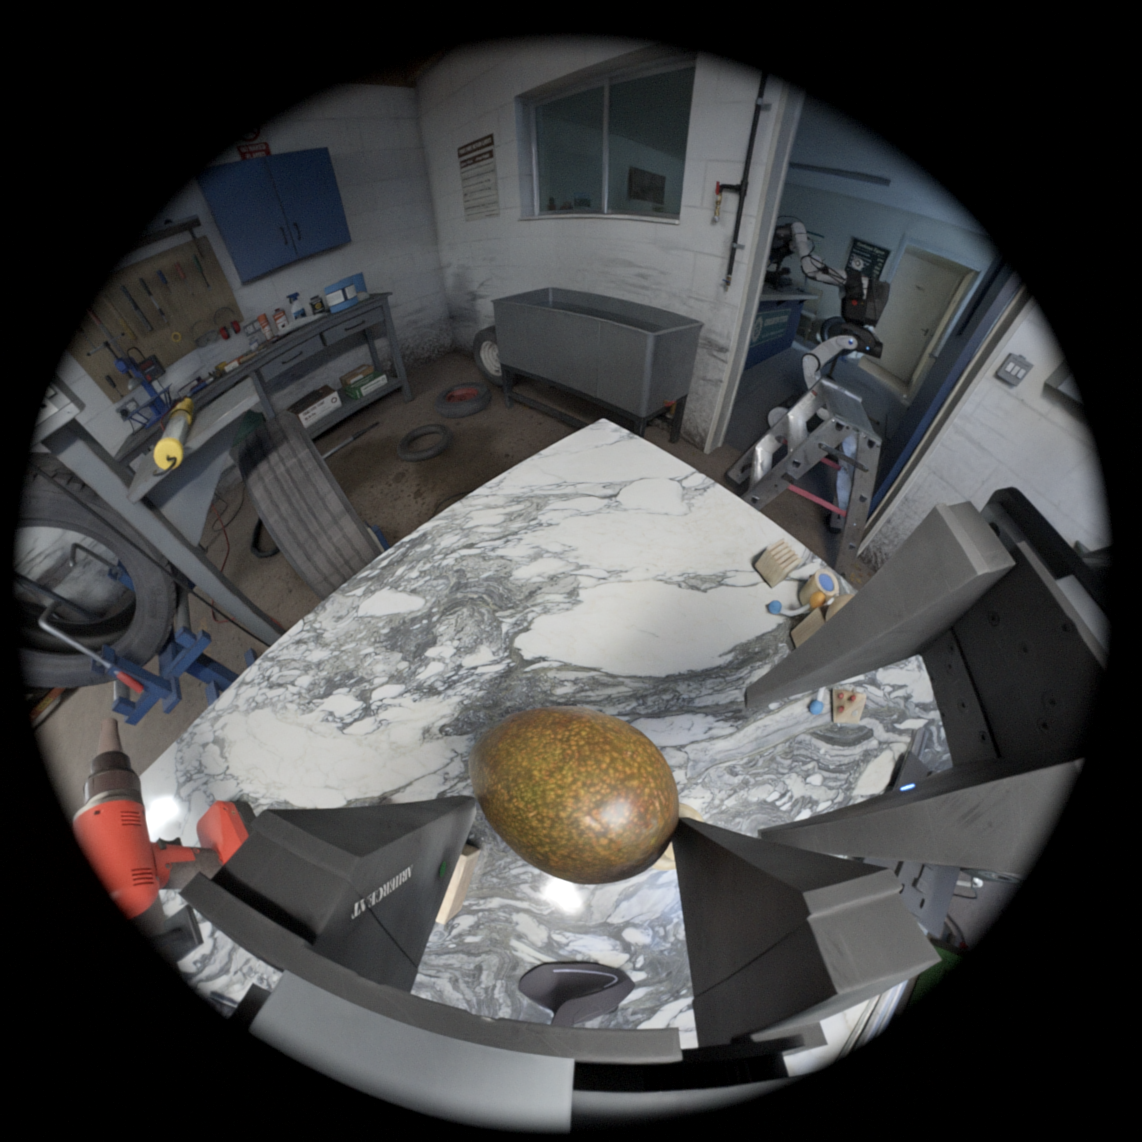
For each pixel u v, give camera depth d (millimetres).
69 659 348
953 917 499
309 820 50
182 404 362
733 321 1230
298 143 782
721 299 1185
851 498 1037
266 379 1392
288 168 790
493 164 1157
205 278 945
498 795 110
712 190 787
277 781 327
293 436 676
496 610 475
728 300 1165
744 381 2195
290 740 363
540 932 254
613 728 122
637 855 93
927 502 1002
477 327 2464
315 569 741
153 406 999
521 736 126
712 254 1033
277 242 1052
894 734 340
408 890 60
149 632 519
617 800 97
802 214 2490
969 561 52
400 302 2156
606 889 284
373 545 861
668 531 544
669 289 1317
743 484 1765
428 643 449
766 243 904
